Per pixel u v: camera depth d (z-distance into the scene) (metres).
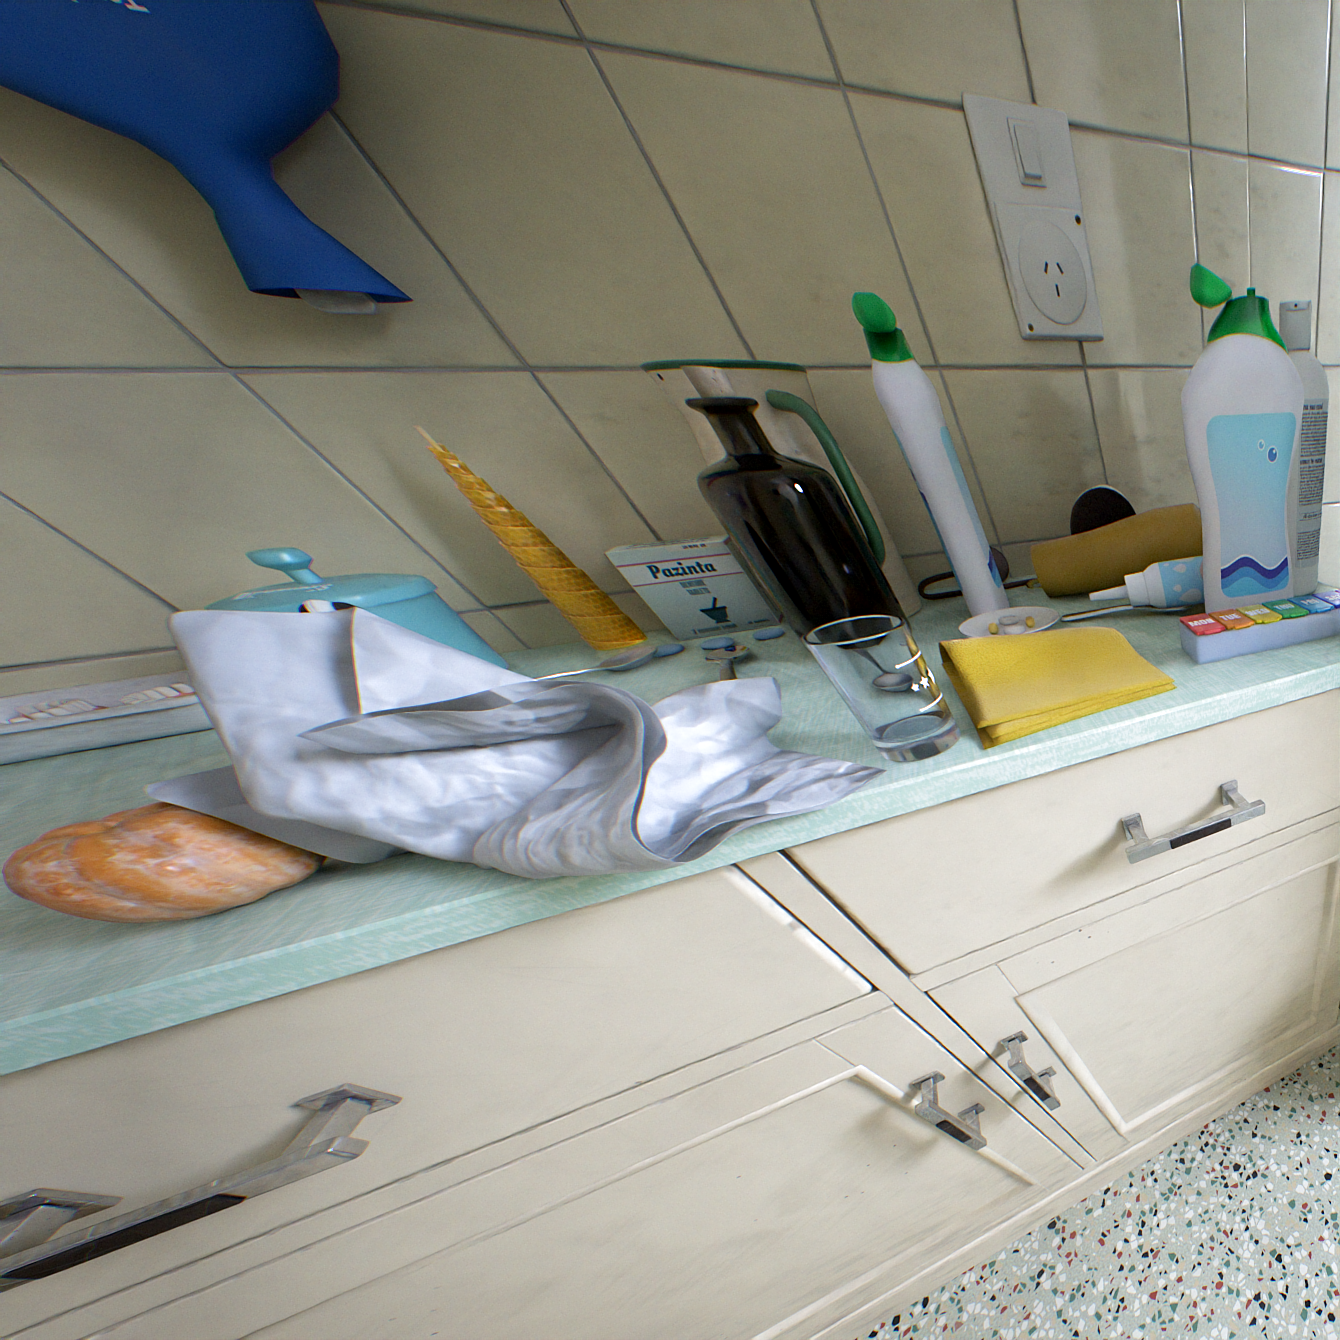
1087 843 0.370
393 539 0.393
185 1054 0.202
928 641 0.440
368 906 0.207
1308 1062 0.978
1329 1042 0.968
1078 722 0.313
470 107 0.316
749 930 0.285
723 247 0.388
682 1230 0.414
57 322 0.297
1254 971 0.647
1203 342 0.570
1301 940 0.660
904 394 0.358
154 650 0.373
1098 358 0.533
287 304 0.324
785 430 0.382
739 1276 0.492
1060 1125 0.635
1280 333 0.388
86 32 0.244
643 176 0.356
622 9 0.321
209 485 0.346
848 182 0.397
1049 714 0.311
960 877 0.333
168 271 0.302
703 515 0.464
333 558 0.385
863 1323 0.682
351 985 0.215
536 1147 0.303
